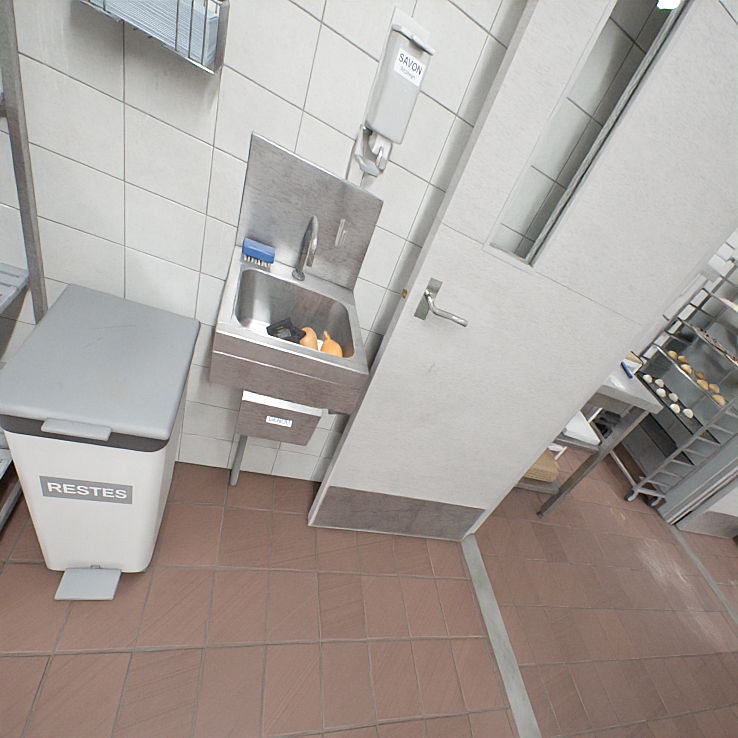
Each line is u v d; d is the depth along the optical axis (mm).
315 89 880
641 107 835
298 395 922
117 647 1073
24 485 879
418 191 1056
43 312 1043
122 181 921
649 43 950
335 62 859
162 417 856
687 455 2958
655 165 919
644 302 1171
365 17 823
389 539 1714
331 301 1101
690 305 2713
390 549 1682
